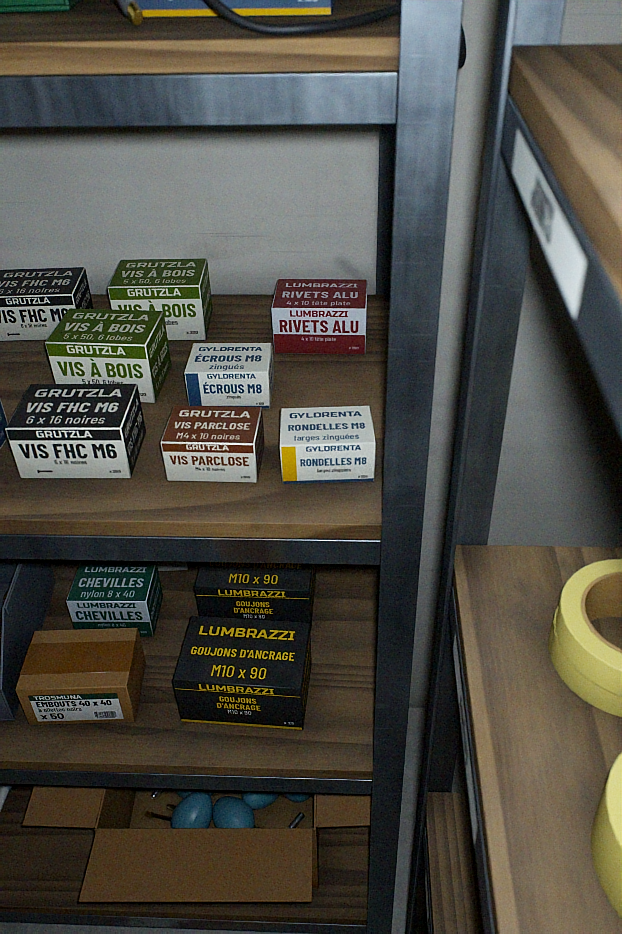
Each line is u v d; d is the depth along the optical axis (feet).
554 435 3.901
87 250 3.429
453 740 2.830
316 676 3.445
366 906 3.909
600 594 1.960
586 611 1.995
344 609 3.735
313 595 3.745
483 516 2.200
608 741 1.770
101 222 3.352
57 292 3.116
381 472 2.518
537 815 1.642
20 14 1.847
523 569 2.181
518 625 2.030
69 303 3.122
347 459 2.426
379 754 2.998
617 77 1.293
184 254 3.421
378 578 3.884
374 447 2.403
